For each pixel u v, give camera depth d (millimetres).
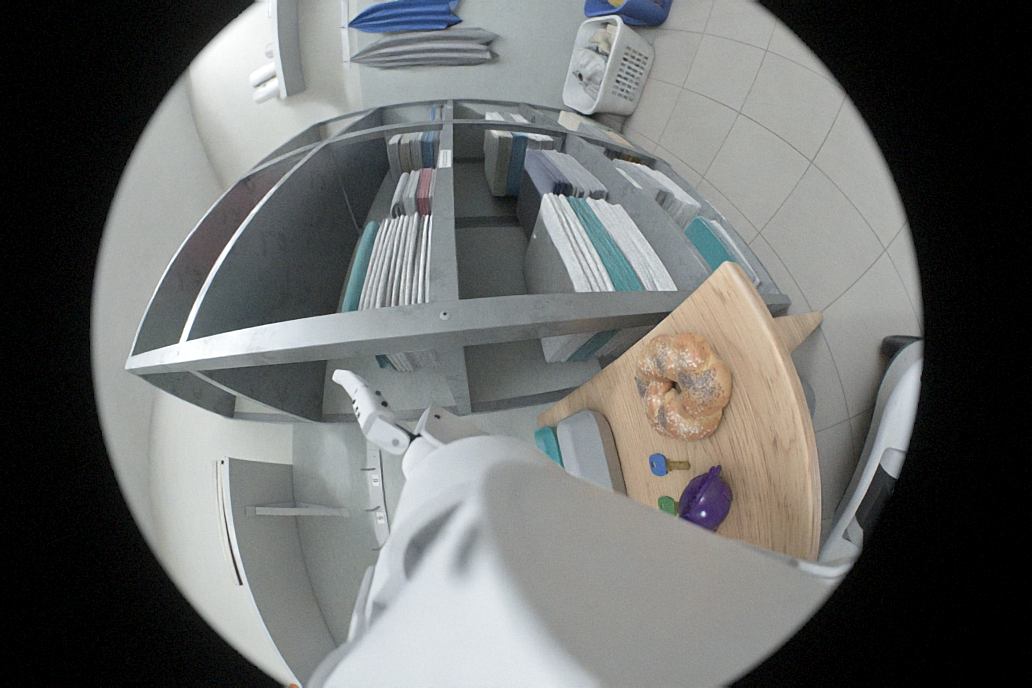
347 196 702
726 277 109
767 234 415
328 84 586
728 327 112
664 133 683
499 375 648
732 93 281
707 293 127
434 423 118
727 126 387
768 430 78
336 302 672
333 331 175
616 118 929
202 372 157
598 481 283
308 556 301
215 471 188
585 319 216
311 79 501
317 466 443
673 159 702
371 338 177
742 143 368
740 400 102
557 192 522
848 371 169
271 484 315
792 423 62
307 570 272
